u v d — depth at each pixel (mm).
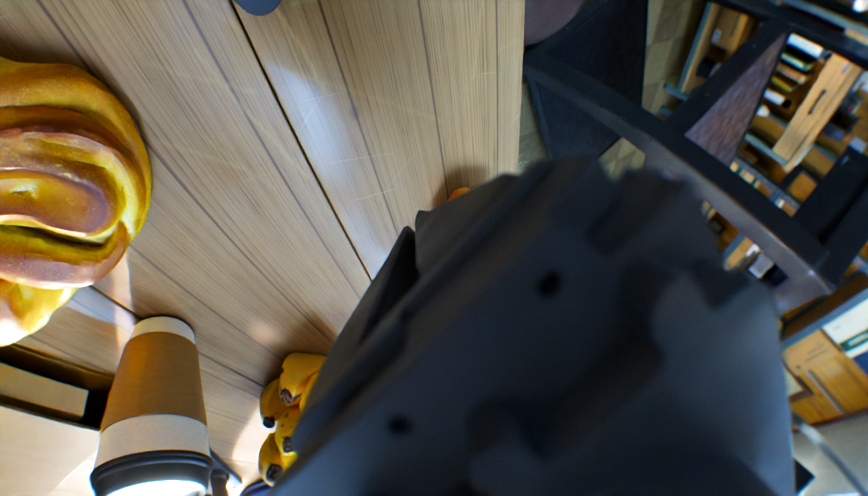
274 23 107
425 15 137
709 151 700
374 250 234
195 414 143
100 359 154
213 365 221
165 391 133
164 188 123
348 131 160
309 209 180
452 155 210
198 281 167
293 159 154
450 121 190
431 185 219
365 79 145
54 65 63
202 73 104
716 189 457
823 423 1451
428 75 161
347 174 178
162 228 134
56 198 72
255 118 129
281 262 194
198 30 93
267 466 219
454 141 202
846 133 788
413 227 239
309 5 110
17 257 67
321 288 231
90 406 168
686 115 524
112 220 90
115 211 90
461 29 150
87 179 76
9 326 75
